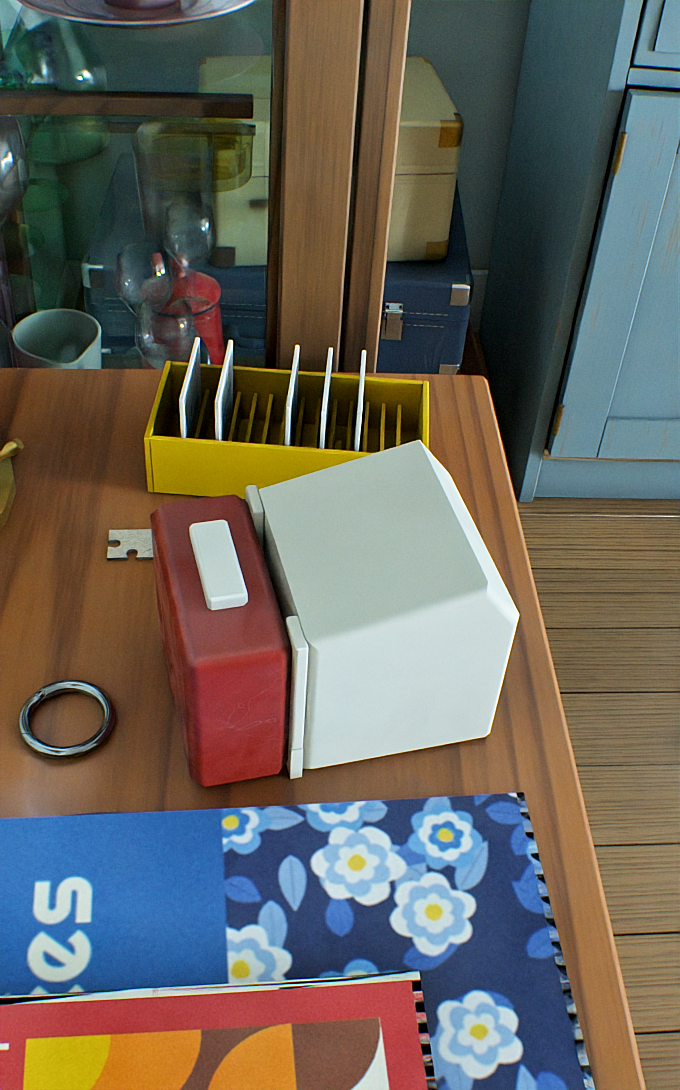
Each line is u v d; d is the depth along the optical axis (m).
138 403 0.597
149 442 0.527
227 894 0.394
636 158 1.332
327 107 0.548
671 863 1.319
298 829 0.414
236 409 0.566
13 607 0.492
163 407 0.555
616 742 1.439
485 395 0.621
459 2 1.662
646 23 1.235
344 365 0.661
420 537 0.413
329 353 0.548
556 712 0.471
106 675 0.470
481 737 0.459
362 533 0.418
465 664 0.418
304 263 0.610
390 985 0.365
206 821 0.414
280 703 0.406
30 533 0.525
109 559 0.515
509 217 1.804
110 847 0.404
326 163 0.569
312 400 0.578
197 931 0.383
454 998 0.372
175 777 0.437
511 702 0.473
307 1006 0.358
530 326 1.669
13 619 0.488
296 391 0.555
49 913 0.384
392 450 0.445
